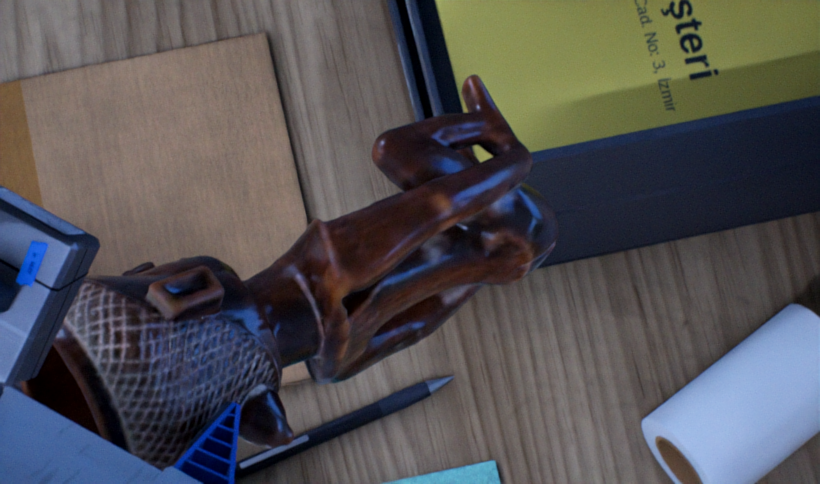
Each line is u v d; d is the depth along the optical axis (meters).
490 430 1.339
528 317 1.361
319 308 0.862
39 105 1.394
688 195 1.309
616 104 1.305
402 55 1.400
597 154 1.219
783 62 1.315
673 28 1.320
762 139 1.252
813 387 1.288
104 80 1.400
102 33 1.415
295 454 1.327
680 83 1.310
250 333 0.842
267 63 1.405
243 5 1.423
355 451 1.333
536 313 1.362
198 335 0.829
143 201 1.375
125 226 1.370
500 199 0.890
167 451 0.818
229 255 1.365
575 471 1.332
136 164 1.383
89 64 1.408
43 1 1.421
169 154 1.385
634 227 1.340
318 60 1.412
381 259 0.851
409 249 0.859
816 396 1.289
